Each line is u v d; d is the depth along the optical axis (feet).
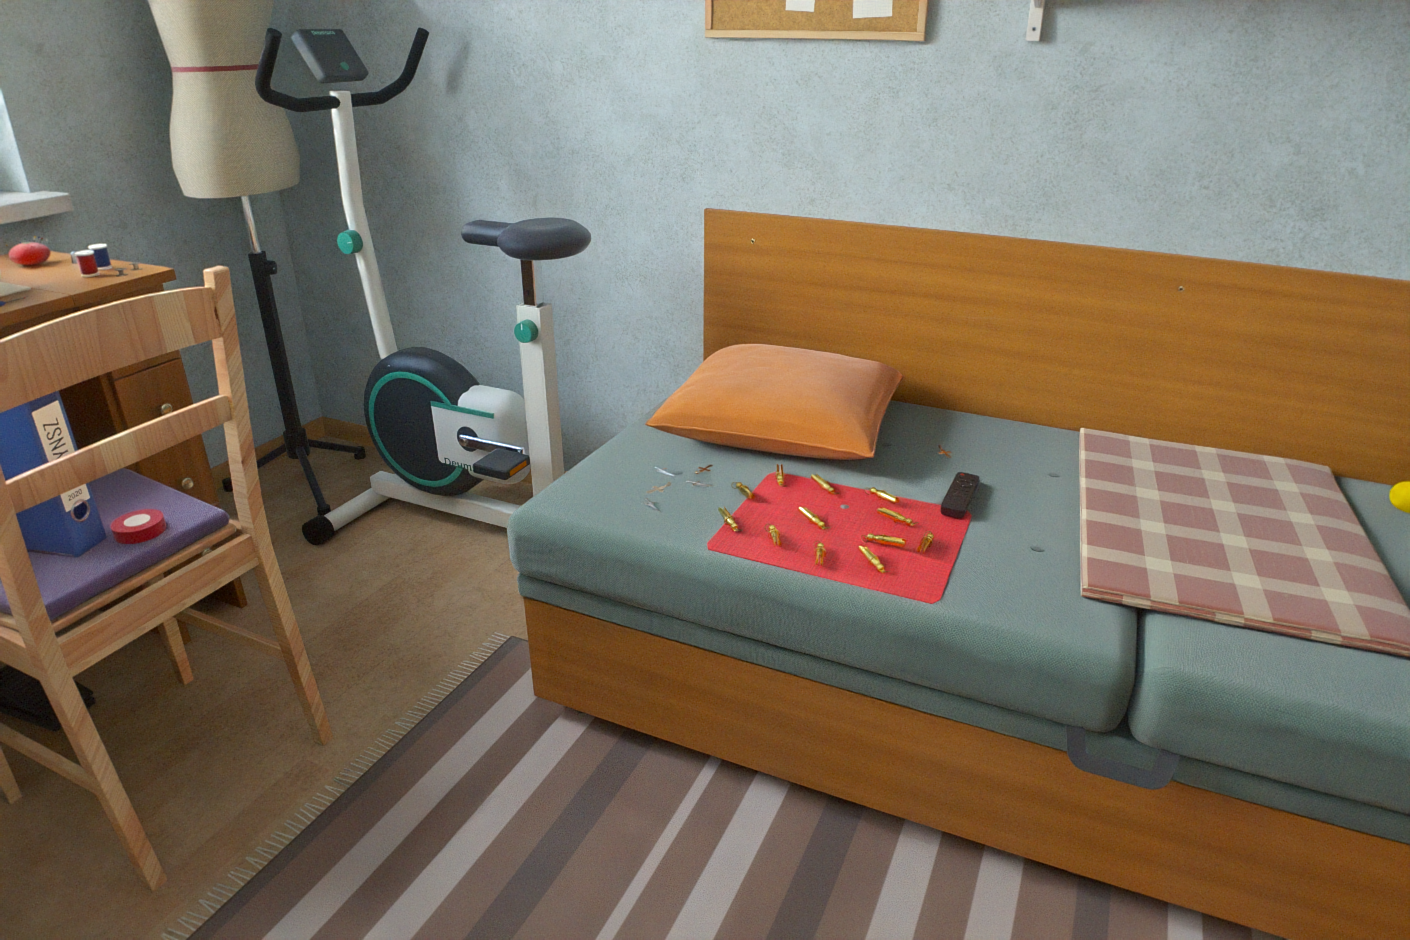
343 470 8.377
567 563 4.649
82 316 3.360
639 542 4.489
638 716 5.006
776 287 6.364
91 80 6.343
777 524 4.635
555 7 6.247
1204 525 4.560
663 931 4.068
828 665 4.263
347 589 6.591
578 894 4.242
